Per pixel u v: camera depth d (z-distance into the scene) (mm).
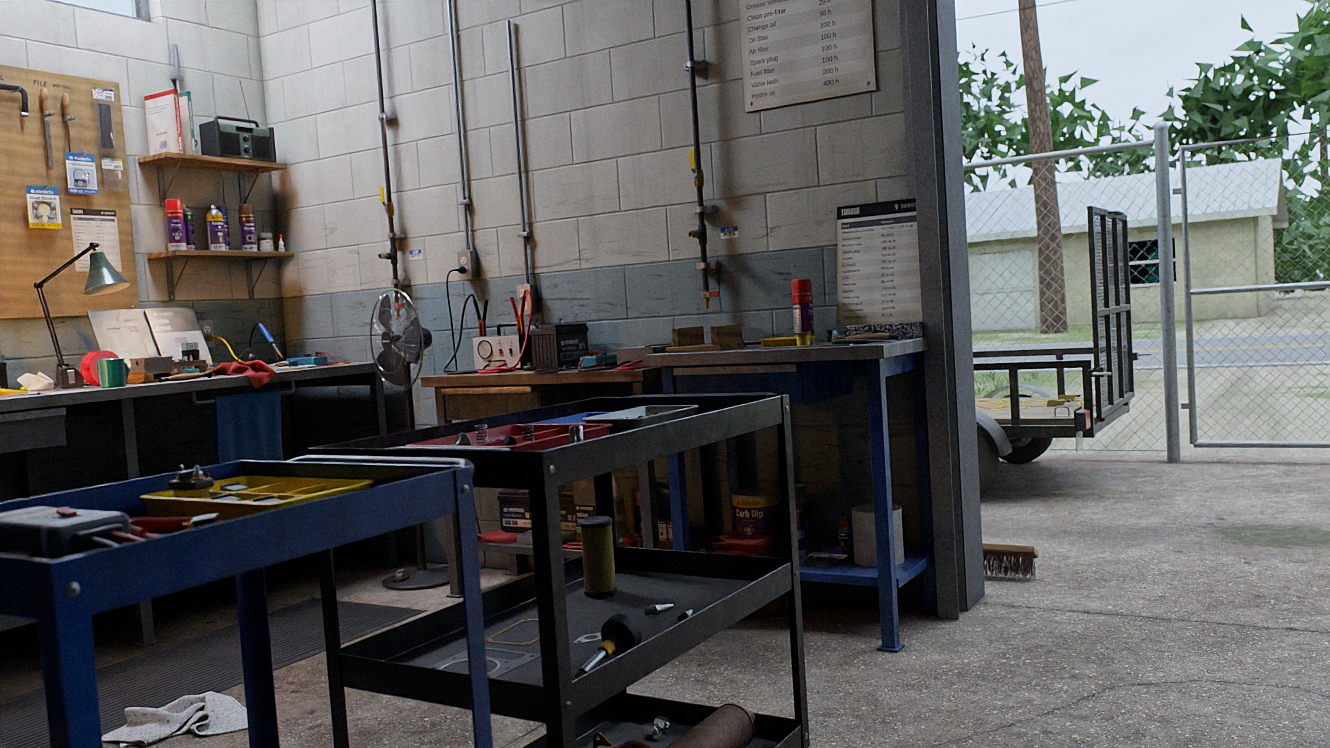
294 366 4549
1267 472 5570
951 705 2698
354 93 4735
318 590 4356
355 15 4693
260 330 4985
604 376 3611
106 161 4328
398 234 4613
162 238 4577
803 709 2192
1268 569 3746
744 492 3720
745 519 3656
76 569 923
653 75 3937
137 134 4493
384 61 4626
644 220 4008
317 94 4856
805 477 3751
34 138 4115
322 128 4857
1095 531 4495
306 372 4279
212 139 4643
